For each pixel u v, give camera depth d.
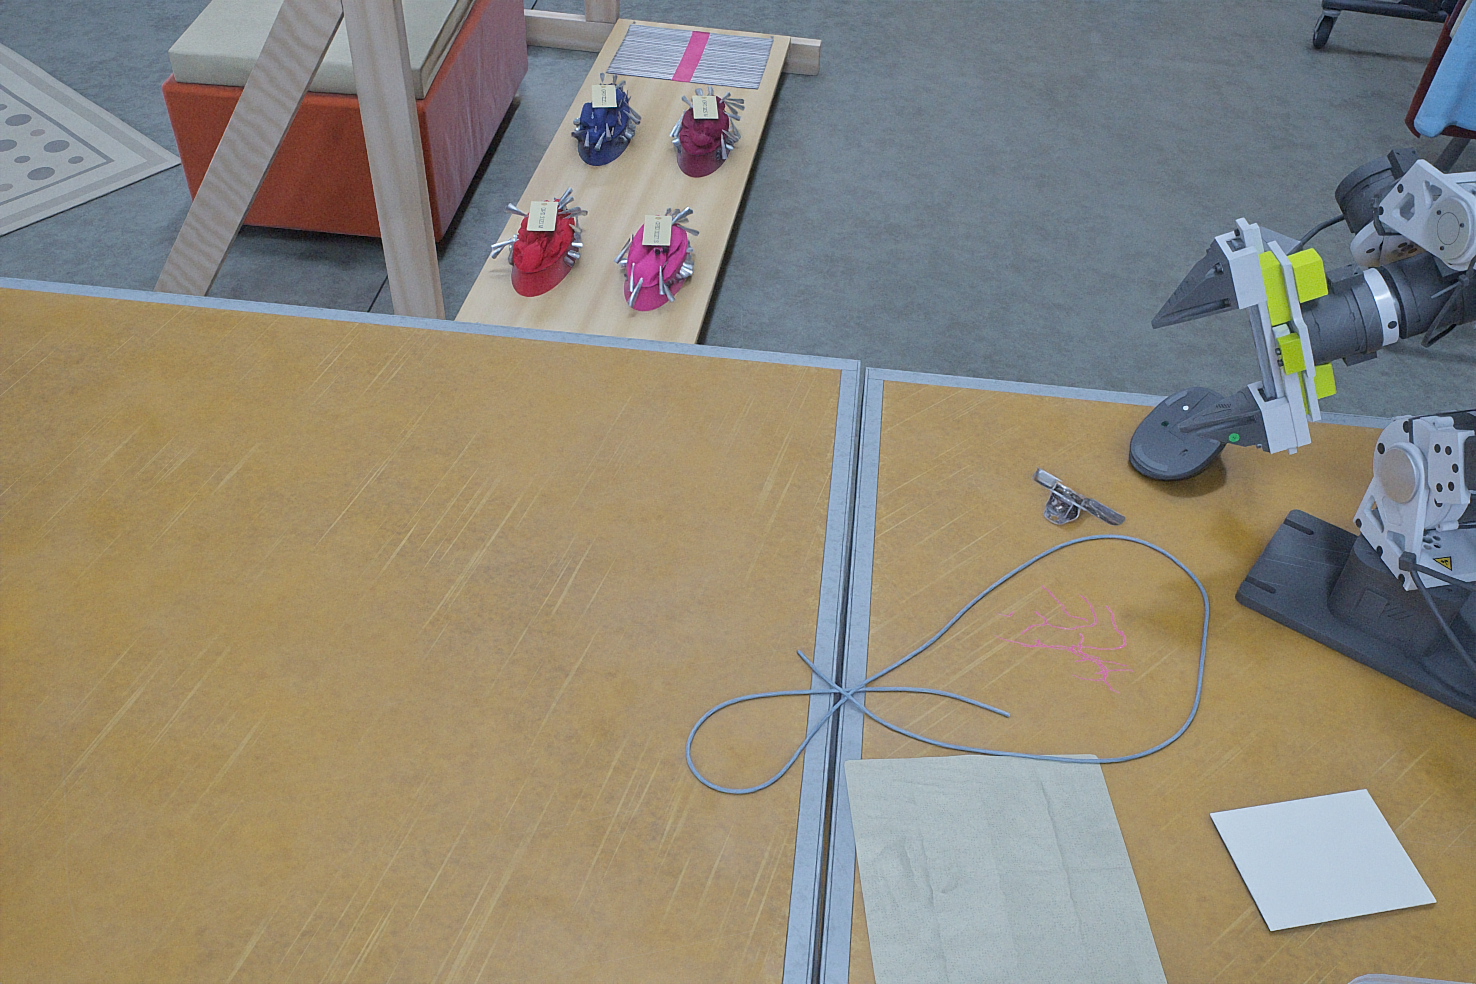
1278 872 0.916
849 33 3.962
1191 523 1.169
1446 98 2.631
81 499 1.144
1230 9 4.180
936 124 3.576
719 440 1.228
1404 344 2.925
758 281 3.016
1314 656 1.064
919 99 3.675
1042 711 1.015
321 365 1.288
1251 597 1.093
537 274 2.749
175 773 0.949
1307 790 0.971
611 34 3.660
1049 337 2.900
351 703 0.998
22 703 0.988
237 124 2.393
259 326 1.329
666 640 1.053
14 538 1.109
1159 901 0.902
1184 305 1.004
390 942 0.862
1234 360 2.862
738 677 1.028
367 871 0.898
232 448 1.198
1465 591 1.015
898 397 1.282
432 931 0.868
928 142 3.503
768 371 1.304
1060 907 0.895
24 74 3.593
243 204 2.508
